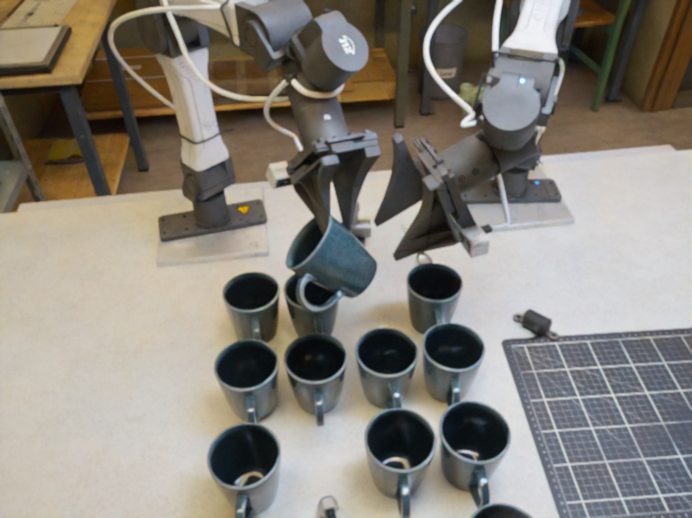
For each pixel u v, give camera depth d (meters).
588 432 0.820
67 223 1.168
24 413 0.851
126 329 0.966
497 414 0.740
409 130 2.949
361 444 0.811
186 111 0.949
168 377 0.895
